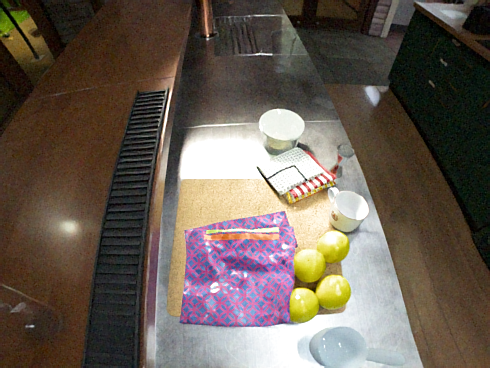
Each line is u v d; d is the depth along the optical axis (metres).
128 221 0.402
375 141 1.989
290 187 0.624
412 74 1.977
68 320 0.311
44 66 2.884
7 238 0.381
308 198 0.642
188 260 0.535
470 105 1.410
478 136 1.381
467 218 1.547
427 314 1.218
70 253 0.372
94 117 0.561
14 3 4.374
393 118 2.161
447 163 1.675
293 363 0.432
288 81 0.935
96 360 0.279
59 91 0.638
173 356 0.439
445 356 1.091
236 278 0.526
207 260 0.528
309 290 0.464
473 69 1.355
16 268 0.351
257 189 0.659
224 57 1.039
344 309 0.485
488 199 1.333
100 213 0.416
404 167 1.836
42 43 3.358
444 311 1.219
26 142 0.523
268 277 0.523
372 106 2.249
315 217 0.612
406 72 2.057
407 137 2.026
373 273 0.531
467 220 1.547
